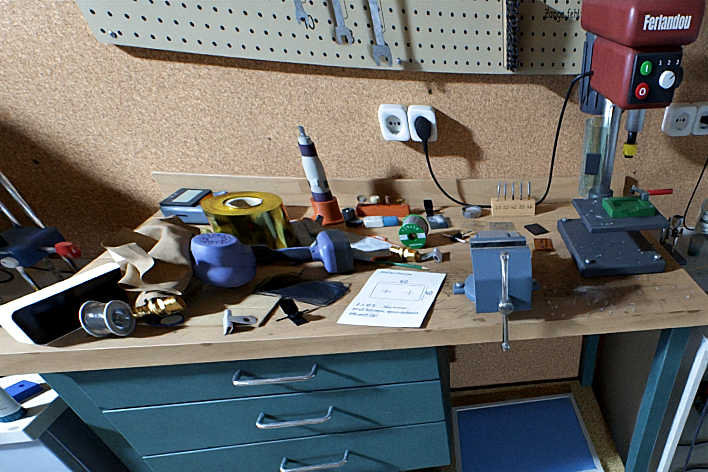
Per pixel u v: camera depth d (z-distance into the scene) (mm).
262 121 1103
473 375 1699
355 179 1183
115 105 1060
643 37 736
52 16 973
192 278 889
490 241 773
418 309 836
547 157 1242
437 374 892
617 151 1264
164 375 799
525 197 1227
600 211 964
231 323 761
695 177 1351
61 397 819
